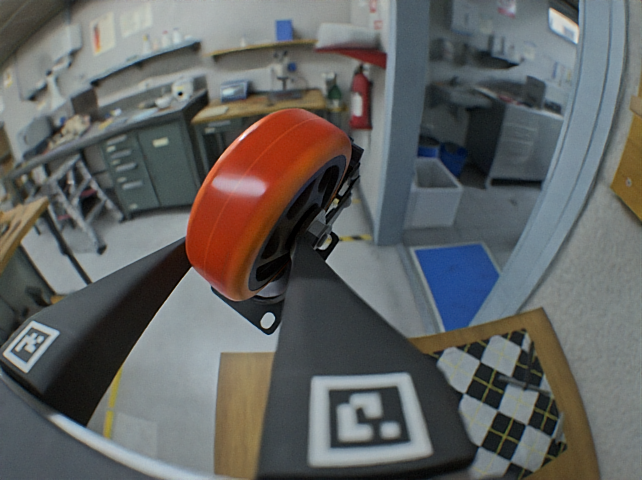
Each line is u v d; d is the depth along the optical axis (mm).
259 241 98
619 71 152
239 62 1997
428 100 2356
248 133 96
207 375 1202
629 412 145
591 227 297
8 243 577
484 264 1702
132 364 1192
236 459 271
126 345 69
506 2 1528
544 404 283
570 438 220
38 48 1159
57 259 1795
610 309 247
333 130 111
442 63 2090
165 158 1835
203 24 1691
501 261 1720
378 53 1165
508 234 1930
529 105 1841
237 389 350
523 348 366
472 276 1632
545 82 1723
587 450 187
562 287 372
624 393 172
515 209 2186
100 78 1752
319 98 1922
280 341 61
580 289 324
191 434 959
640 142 155
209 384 1167
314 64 2088
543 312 413
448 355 379
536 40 1759
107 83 1815
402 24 956
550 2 1394
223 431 300
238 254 96
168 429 957
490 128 2131
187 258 121
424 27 971
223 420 313
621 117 188
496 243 1857
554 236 384
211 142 2407
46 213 842
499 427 277
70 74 1582
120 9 1334
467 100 1967
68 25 1123
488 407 305
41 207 781
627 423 139
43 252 1869
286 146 95
